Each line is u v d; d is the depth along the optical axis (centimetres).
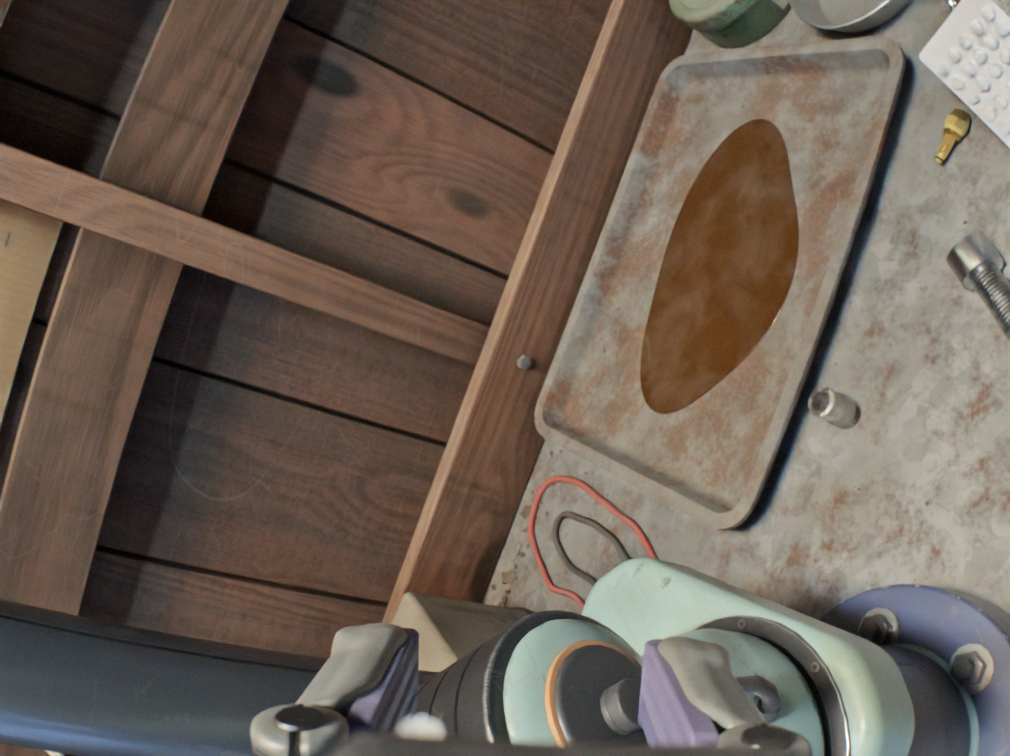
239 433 75.8
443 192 80.7
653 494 61.5
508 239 85.3
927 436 47.3
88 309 62.6
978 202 48.1
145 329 65.2
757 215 63.8
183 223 60.8
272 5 64.5
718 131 70.5
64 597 65.8
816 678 29.2
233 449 75.9
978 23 42.8
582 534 70.9
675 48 77.2
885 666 29.3
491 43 79.8
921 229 51.4
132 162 61.9
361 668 11.3
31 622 25.5
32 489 62.9
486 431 75.7
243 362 74.7
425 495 87.1
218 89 64.0
